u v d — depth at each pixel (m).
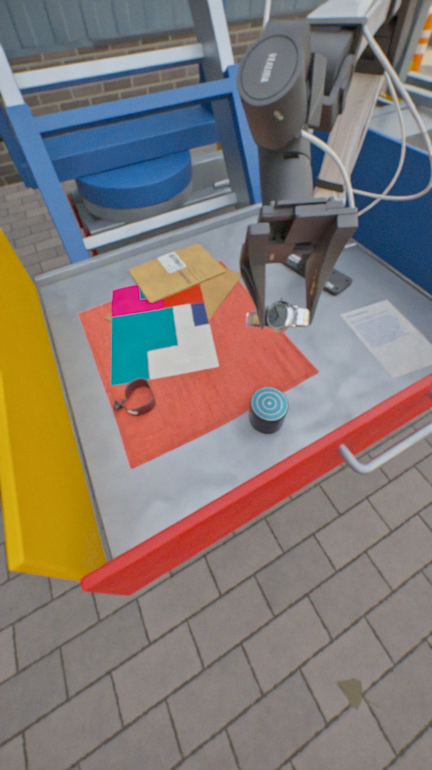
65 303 0.716
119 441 0.516
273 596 0.811
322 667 0.730
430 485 0.956
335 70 0.295
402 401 0.359
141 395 0.564
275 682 0.719
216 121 0.929
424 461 0.999
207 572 0.847
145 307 0.692
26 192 2.166
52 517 0.302
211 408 0.544
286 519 0.915
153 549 0.280
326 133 0.764
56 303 0.717
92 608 0.810
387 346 0.610
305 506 0.934
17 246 1.786
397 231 0.695
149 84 2.217
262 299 0.349
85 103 2.124
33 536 0.252
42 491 0.304
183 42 2.148
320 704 0.696
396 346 0.610
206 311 0.678
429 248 0.646
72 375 0.597
